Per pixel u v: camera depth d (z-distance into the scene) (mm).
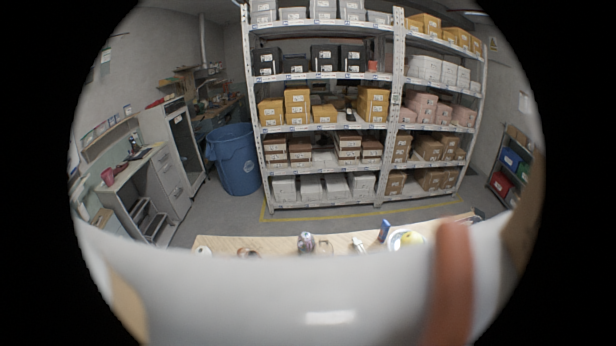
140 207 1405
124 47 994
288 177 1948
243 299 119
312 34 1670
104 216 889
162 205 1699
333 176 2153
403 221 1824
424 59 1237
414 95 1529
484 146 2402
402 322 94
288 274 139
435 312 71
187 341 78
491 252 119
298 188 2197
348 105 1727
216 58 3599
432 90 2018
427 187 1975
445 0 1330
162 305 99
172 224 1740
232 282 131
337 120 1606
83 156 748
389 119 1509
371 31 1345
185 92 2559
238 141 1914
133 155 1371
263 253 725
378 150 1694
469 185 2218
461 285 75
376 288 123
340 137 1623
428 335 61
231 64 4216
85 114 698
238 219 1966
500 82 1637
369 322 100
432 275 102
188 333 85
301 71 1318
